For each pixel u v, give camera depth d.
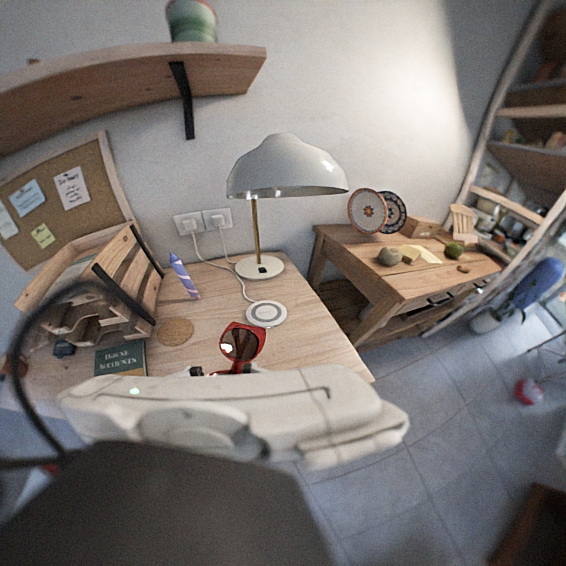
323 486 0.435
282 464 0.568
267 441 0.056
